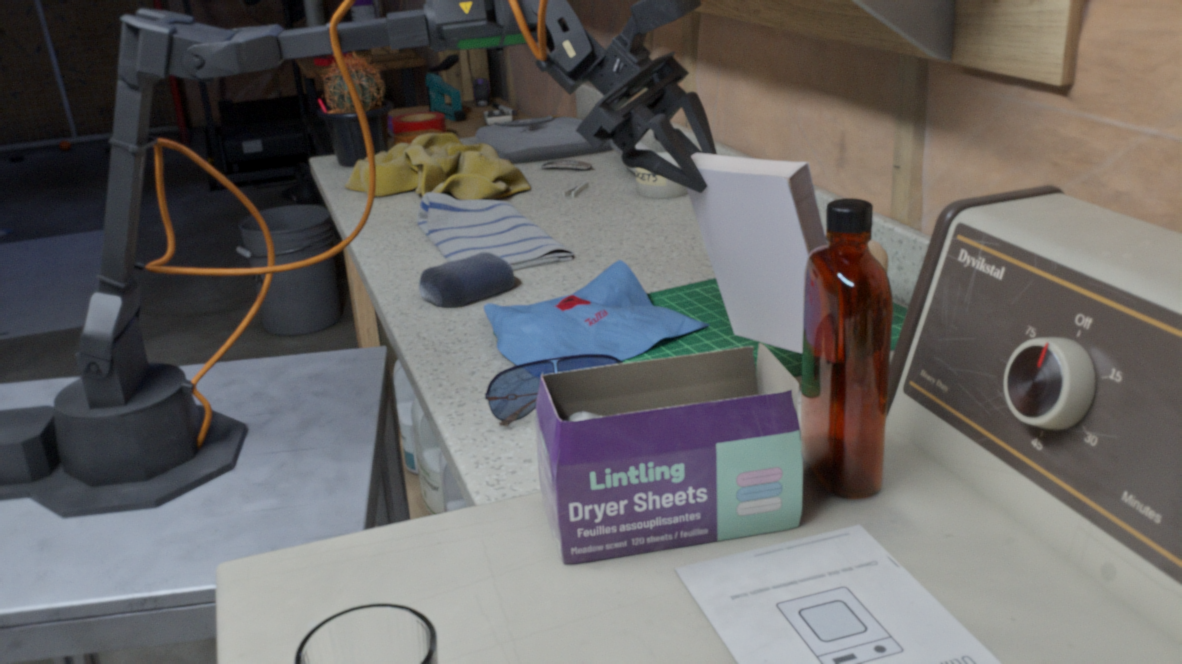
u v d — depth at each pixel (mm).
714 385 809
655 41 1940
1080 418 708
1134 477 668
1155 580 649
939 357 844
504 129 2248
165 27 905
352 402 1194
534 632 672
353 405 1186
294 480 1041
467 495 978
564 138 2120
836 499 792
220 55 909
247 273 1066
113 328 996
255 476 1053
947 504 777
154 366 1111
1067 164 1033
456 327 1316
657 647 652
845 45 1356
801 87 1490
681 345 1219
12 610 875
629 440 709
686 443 717
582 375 778
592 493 716
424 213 1723
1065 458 720
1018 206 843
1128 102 961
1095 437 699
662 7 889
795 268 932
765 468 734
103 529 979
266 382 1257
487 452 1021
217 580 748
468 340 1276
